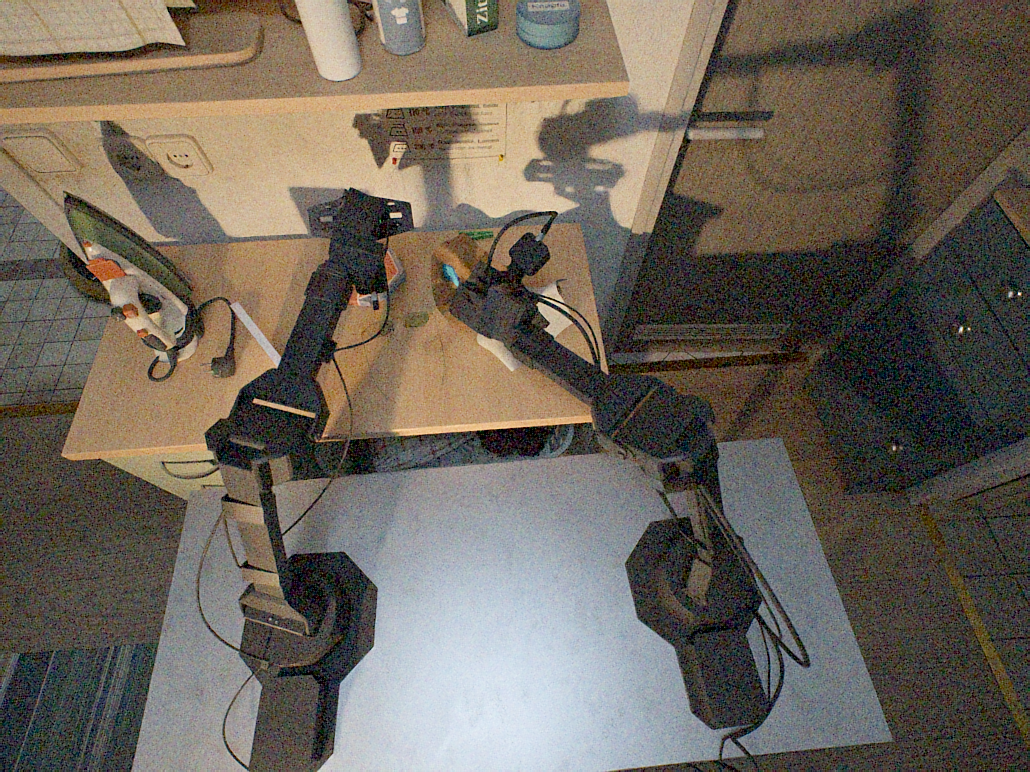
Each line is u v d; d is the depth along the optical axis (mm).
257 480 562
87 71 631
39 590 1600
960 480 1529
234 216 1056
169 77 640
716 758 766
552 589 873
